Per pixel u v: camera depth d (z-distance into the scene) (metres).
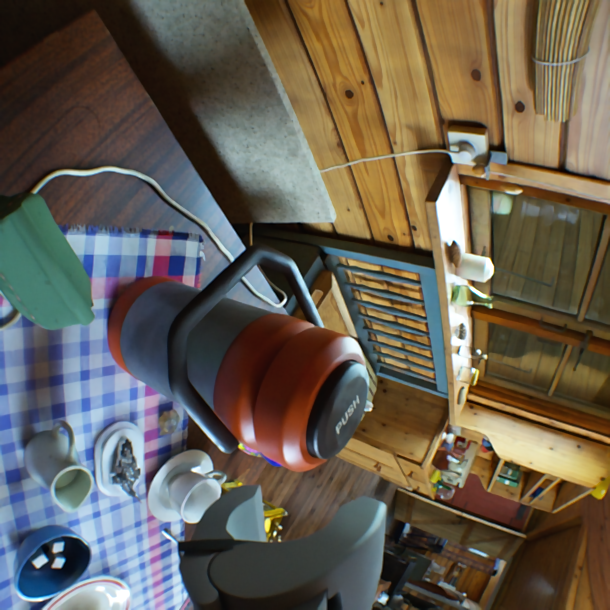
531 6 0.490
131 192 0.440
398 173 1.013
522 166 0.751
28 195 0.229
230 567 0.162
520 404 1.648
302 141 0.542
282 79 0.906
